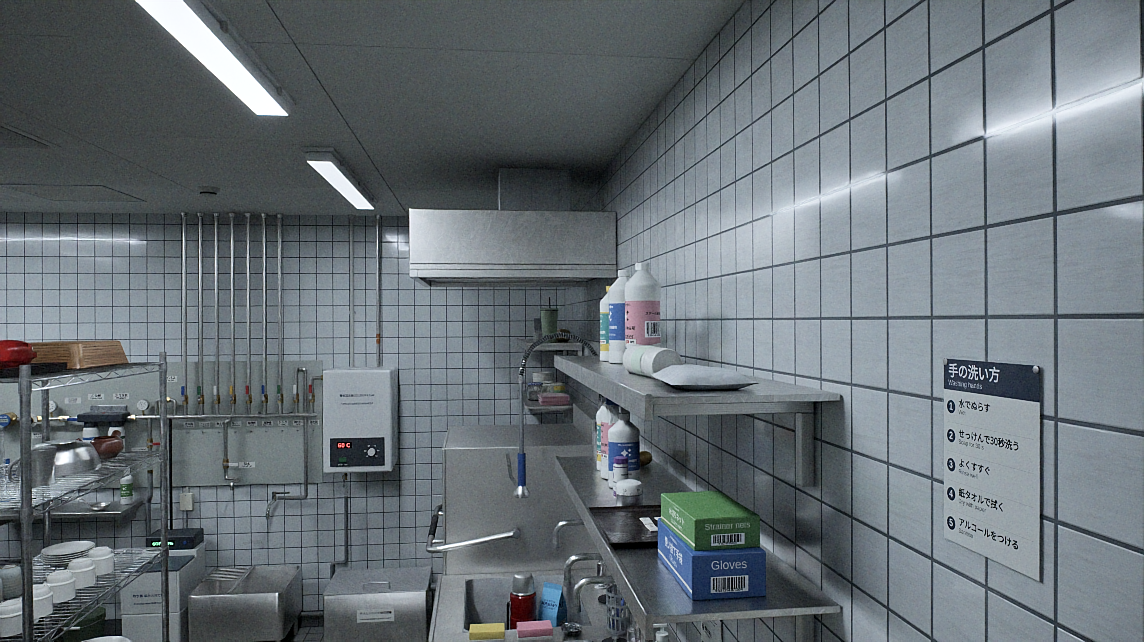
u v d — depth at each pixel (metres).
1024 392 0.732
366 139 2.622
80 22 1.574
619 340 1.884
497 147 2.756
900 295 0.955
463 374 4.581
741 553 1.141
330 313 4.480
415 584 4.156
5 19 1.551
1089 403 0.656
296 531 4.453
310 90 2.061
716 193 1.691
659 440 2.235
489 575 2.903
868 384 1.034
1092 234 0.652
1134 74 0.608
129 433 4.316
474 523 2.925
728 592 1.139
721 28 1.638
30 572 1.940
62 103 2.155
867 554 1.038
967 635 0.823
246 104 2.025
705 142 1.770
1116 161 0.626
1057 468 0.693
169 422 4.289
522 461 2.728
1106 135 0.636
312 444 4.448
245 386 4.400
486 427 3.487
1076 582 0.670
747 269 1.499
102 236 4.316
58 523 4.282
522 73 1.932
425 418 4.551
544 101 2.181
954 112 0.843
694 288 1.867
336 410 4.135
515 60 1.835
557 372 4.654
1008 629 0.758
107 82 1.972
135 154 2.822
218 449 4.380
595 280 3.434
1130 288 0.614
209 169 3.113
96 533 4.309
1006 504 0.757
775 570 1.266
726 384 1.154
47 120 2.334
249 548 4.418
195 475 4.363
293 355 4.452
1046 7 0.703
